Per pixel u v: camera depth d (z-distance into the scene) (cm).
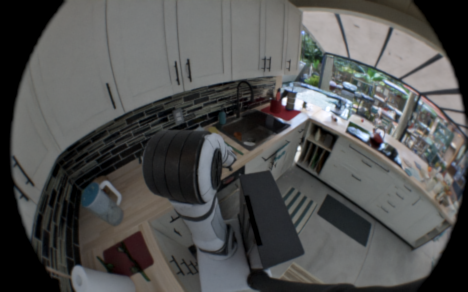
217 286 31.3
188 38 49.5
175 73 56.3
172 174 13.1
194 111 109.7
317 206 148.7
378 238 88.1
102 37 21.6
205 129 122.4
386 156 87.7
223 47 64.8
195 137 14.8
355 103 576.4
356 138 112.9
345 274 71.2
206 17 47.6
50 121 16.4
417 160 76.2
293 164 212.3
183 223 81.7
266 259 20.6
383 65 144.4
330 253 97.3
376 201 103.1
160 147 13.9
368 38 96.4
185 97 97.3
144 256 38.2
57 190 27.1
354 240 100.3
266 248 22.5
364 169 111.8
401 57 69.6
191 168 13.0
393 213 80.6
